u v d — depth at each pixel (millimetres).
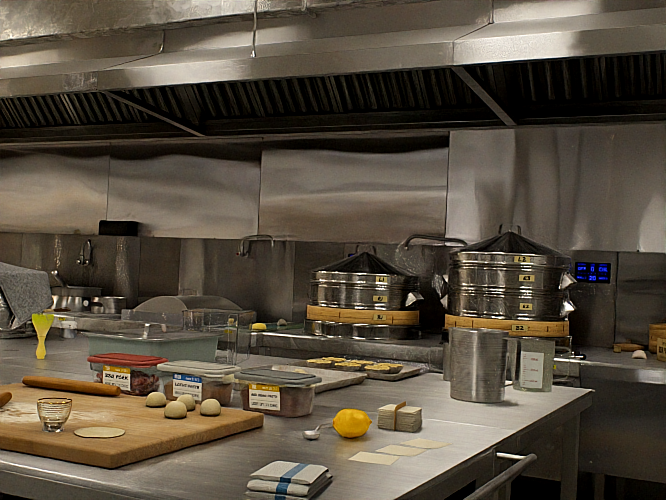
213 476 1233
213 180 5192
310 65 3772
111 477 1200
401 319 3888
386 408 1684
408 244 4599
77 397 1711
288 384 1715
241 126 4991
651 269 3926
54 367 2358
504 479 1382
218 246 5016
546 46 3300
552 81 4074
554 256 3562
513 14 3877
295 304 4766
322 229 4839
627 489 4044
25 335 3167
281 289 4810
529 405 2068
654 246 4033
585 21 3492
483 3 3944
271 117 4859
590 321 4040
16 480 1247
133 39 4879
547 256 3545
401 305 3894
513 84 4150
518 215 4333
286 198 4954
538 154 4299
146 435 1371
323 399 2009
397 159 4647
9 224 5959
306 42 4243
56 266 5587
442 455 1450
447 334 3695
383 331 3829
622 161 4114
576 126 4217
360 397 2068
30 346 2870
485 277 3565
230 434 1529
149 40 4826
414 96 4419
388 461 1383
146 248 5257
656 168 4043
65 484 1204
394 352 3633
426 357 3567
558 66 4030
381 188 4683
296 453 1412
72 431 1375
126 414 1549
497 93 4216
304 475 1158
